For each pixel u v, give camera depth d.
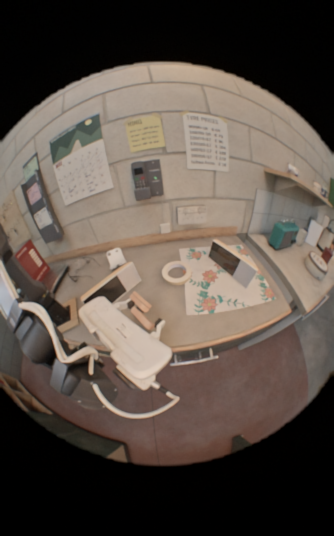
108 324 0.189
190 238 0.658
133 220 0.584
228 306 0.344
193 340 0.287
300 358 0.418
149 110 0.213
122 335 0.174
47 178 0.332
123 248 0.674
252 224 0.603
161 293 0.421
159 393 0.645
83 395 0.057
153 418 0.435
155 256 0.582
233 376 0.647
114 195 0.485
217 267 0.478
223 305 0.350
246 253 0.518
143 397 0.615
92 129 0.233
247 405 0.350
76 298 0.435
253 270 0.332
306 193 0.367
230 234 0.646
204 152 0.360
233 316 0.316
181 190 0.492
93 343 0.294
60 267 0.555
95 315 0.204
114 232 0.619
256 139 0.253
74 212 0.505
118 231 0.618
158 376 0.775
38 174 0.277
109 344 0.149
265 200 0.486
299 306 0.270
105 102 0.134
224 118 0.215
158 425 0.368
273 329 0.438
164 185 0.474
